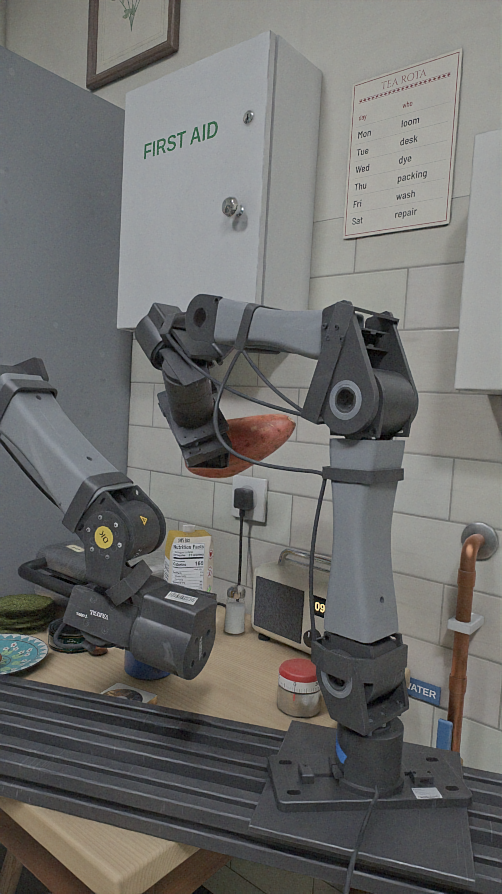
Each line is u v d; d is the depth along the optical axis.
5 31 1.731
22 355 1.199
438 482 0.953
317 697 0.813
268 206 0.987
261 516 1.165
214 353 0.783
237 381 1.211
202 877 0.657
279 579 1.021
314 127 1.064
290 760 0.614
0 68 1.114
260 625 1.048
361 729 0.553
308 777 0.577
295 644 0.998
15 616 1.030
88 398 1.328
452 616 0.943
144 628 0.553
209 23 1.237
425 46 0.950
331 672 0.575
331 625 0.591
